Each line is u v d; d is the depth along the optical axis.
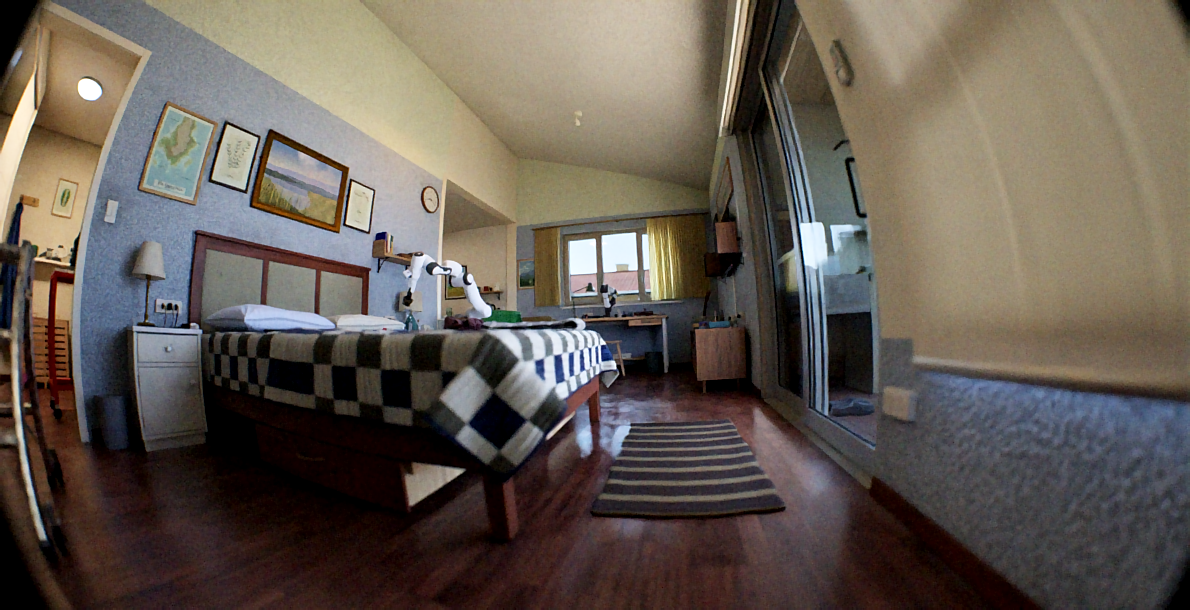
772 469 1.191
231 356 1.004
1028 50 0.189
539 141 5.147
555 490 1.162
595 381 2.152
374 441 0.881
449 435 0.731
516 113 4.346
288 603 0.362
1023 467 0.289
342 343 0.896
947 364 0.522
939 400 0.576
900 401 0.710
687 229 5.334
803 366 1.723
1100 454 0.133
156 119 0.758
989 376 0.392
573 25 2.461
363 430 0.889
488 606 0.532
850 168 0.985
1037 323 0.287
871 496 0.811
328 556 0.573
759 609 0.485
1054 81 0.166
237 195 1.464
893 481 0.720
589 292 5.331
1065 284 0.227
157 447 0.686
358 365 0.879
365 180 2.681
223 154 1.299
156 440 0.690
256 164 1.580
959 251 0.483
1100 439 0.140
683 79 2.878
